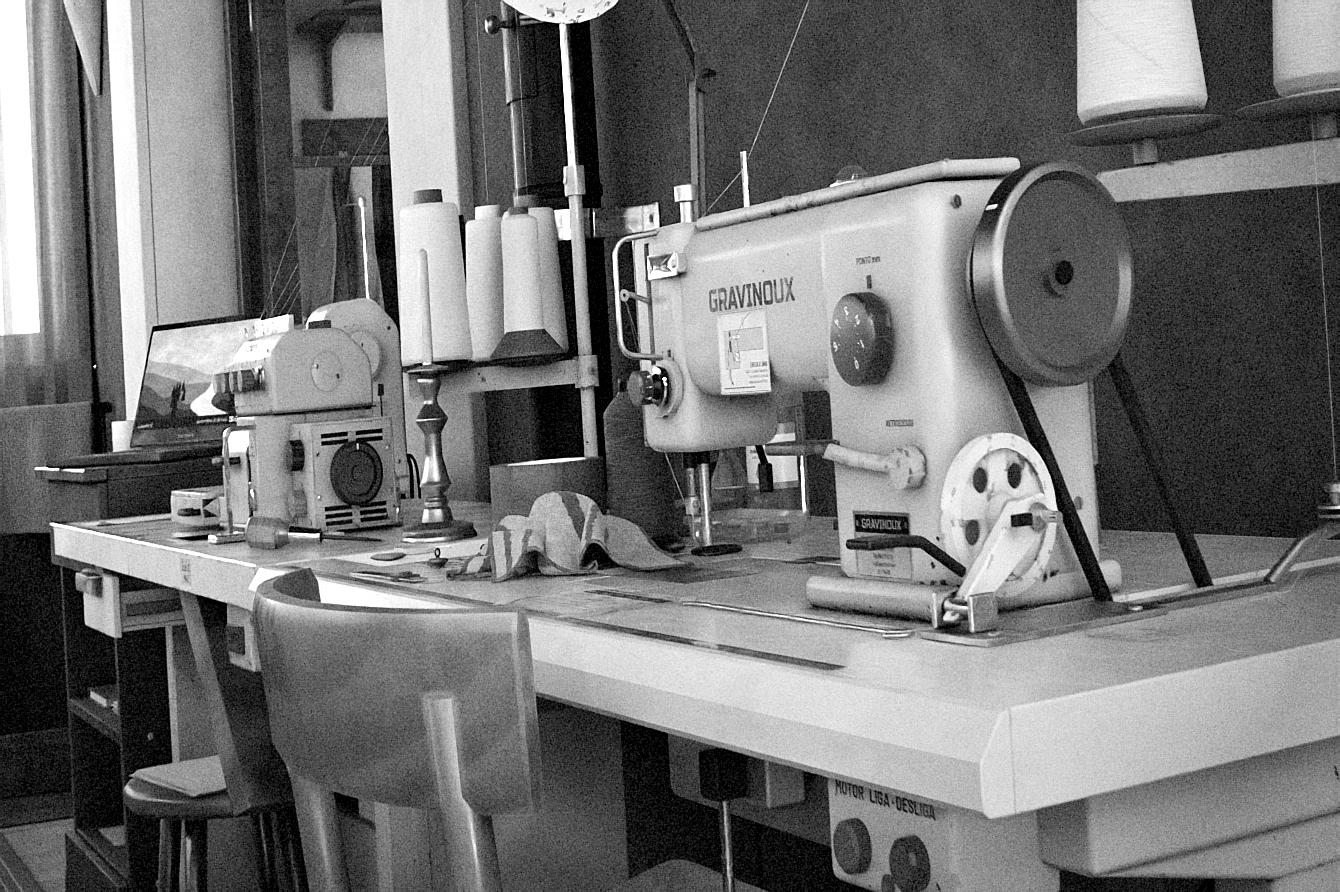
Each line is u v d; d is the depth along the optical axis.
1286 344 1.521
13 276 5.941
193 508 2.587
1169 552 1.344
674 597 1.363
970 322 1.132
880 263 1.168
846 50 2.105
